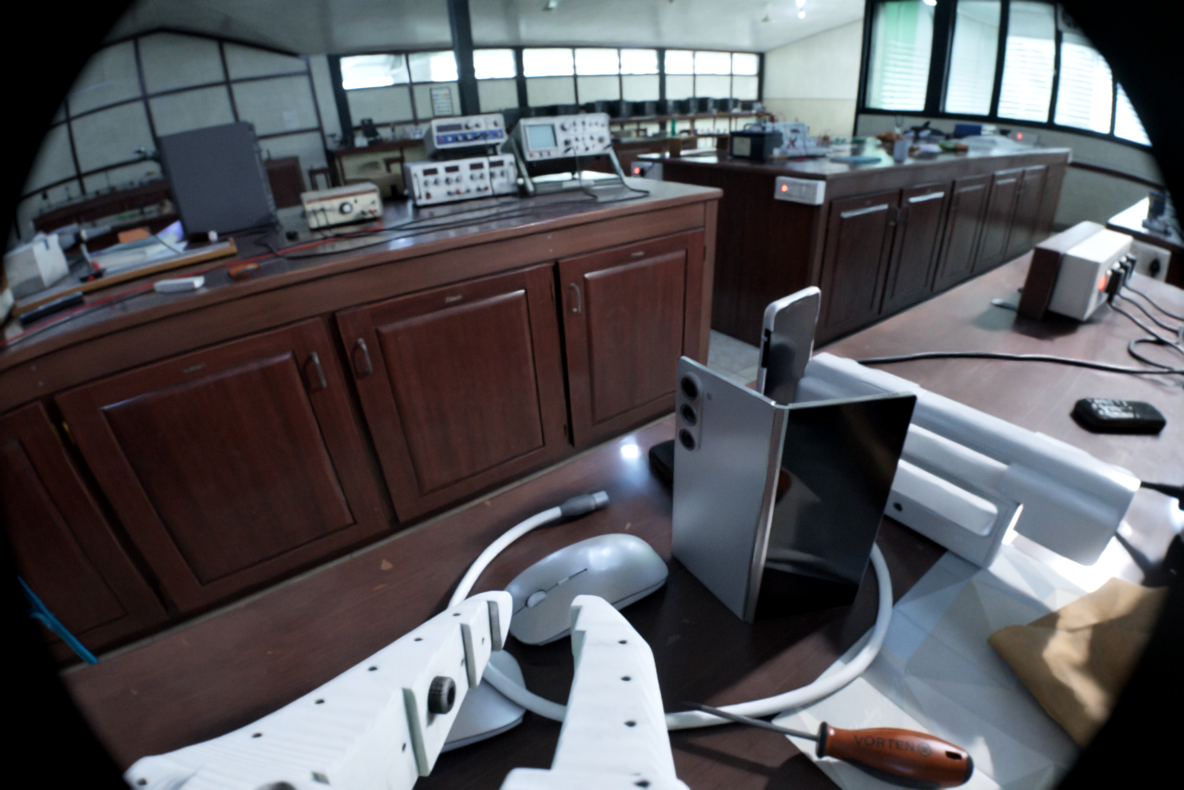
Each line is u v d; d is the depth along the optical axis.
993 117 4.980
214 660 0.309
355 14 6.395
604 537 0.370
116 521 1.130
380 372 1.369
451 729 0.252
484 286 1.444
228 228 1.709
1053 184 3.883
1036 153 3.412
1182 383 0.534
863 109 6.139
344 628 0.332
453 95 8.883
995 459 0.324
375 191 1.636
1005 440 0.320
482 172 1.856
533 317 1.572
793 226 2.322
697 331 2.014
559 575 0.336
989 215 3.252
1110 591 0.297
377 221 1.628
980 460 0.345
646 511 0.418
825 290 2.412
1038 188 3.679
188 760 0.052
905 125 5.797
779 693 0.281
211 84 6.818
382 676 0.077
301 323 1.213
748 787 0.239
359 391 1.356
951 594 0.327
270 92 7.328
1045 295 0.690
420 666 0.080
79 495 1.043
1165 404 0.498
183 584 1.261
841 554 0.301
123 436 1.066
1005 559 0.347
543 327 1.606
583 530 0.403
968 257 3.273
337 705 0.070
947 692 0.269
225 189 1.655
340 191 1.603
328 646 0.320
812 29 10.702
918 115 5.627
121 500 1.105
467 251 1.393
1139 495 0.383
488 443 1.655
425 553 0.390
